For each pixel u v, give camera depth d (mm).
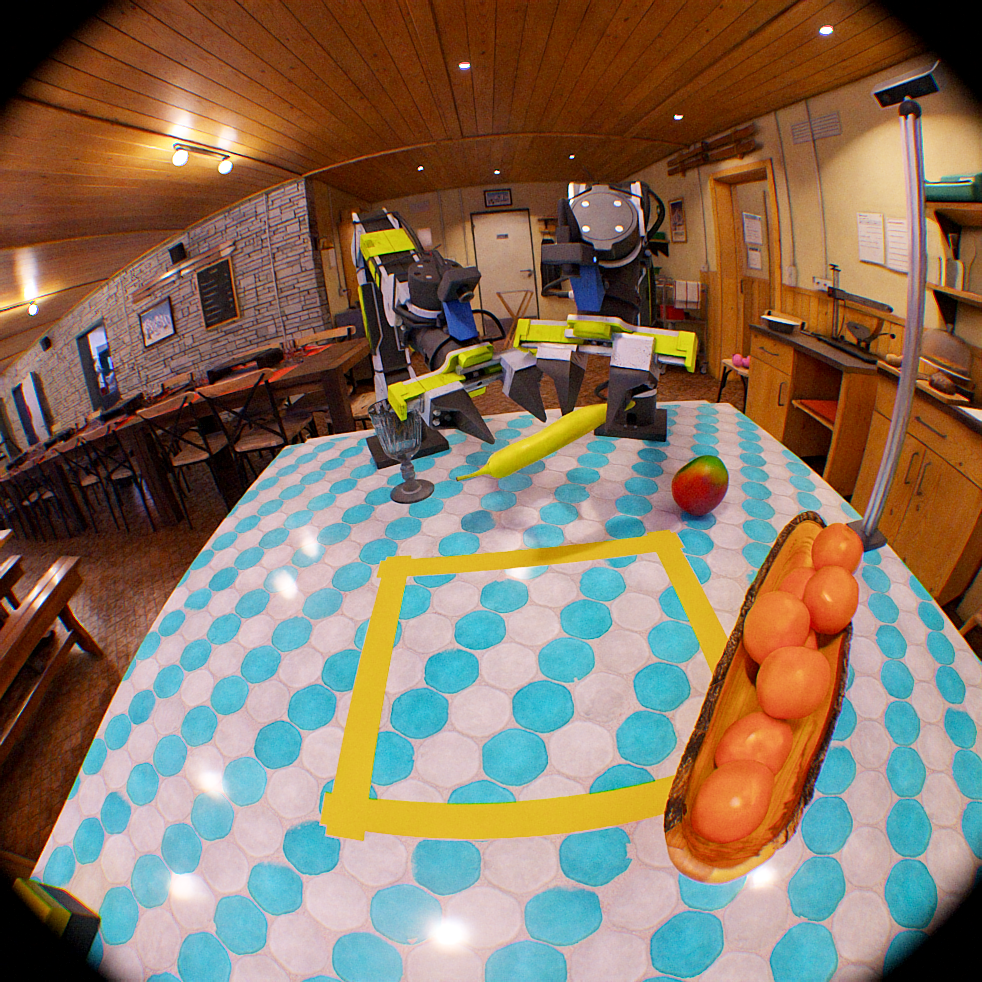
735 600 395
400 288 433
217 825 203
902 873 82
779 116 1352
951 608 889
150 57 446
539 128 2627
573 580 463
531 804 247
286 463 840
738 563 443
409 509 628
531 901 172
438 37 1015
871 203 1044
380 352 695
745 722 210
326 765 280
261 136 1663
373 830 228
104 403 4318
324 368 1855
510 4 770
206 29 464
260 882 166
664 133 2454
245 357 2167
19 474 1992
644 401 746
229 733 296
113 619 1441
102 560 1929
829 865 122
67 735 765
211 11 394
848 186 1147
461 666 375
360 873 192
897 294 1140
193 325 3585
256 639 411
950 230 603
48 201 823
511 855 209
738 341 3364
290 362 2262
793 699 183
